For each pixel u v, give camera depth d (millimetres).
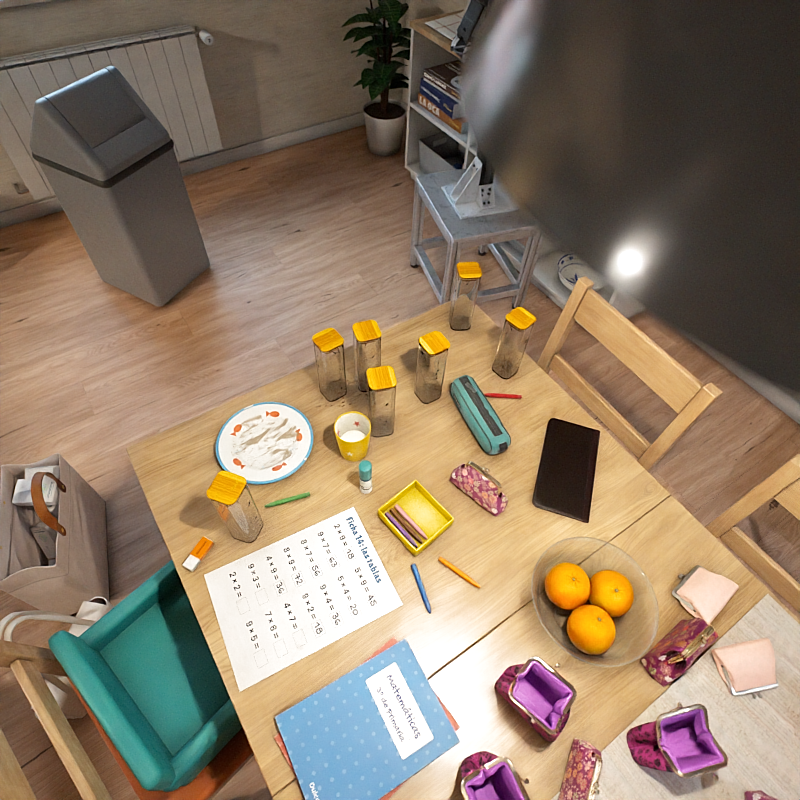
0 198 2576
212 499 856
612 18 149
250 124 3010
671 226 142
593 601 896
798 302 128
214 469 1081
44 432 1975
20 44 2230
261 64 2820
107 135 1867
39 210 2698
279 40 2788
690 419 1120
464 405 1148
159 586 1082
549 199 168
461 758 810
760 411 2172
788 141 121
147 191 2041
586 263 160
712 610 917
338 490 1065
